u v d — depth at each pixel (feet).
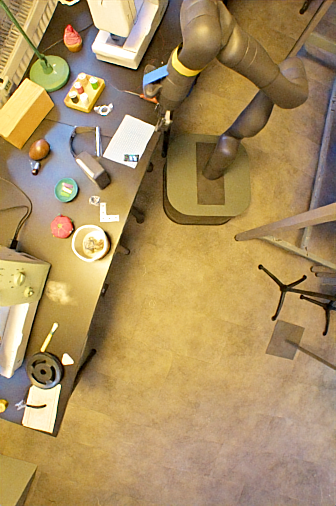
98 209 2.404
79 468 4.484
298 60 1.548
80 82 2.291
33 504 4.365
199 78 5.132
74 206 2.383
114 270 4.775
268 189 5.139
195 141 4.021
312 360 5.073
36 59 2.388
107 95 2.464
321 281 5.169
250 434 4.862
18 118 2.074
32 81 2.323
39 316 2.300
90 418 4.571
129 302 4.772
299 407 4.998
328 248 5.223
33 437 4.429
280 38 5.410
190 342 4.842
